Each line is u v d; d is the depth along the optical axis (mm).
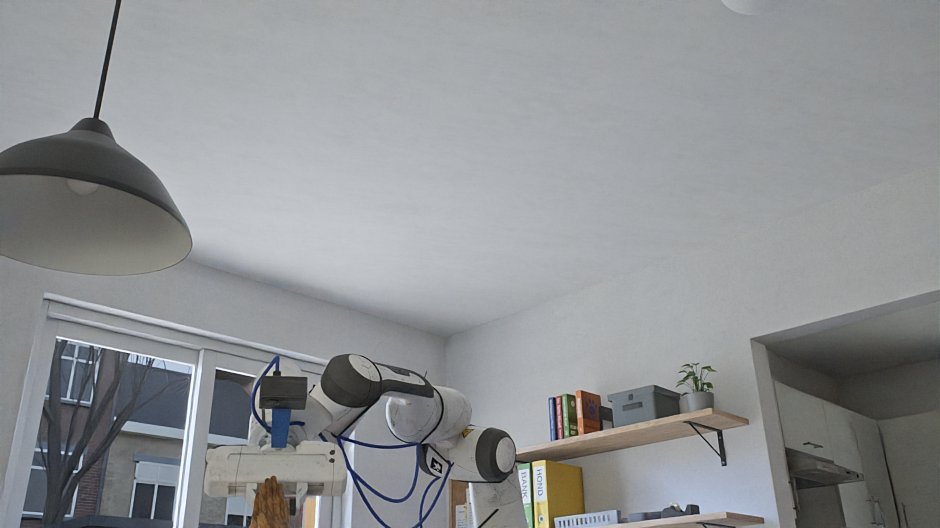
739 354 3615
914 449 5240
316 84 2700
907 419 5317
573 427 3926
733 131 3003
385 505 4317
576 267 4096
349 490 4212
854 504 4782
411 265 4035
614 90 2762
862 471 5013
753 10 2325
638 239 3817
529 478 3867
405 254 3917
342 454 1260
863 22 2476
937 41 2563
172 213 1358
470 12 2402
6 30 2435
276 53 2553
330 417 1295
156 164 3134
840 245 3431
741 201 3497
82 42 2489
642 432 3583
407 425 1531
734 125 2968
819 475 4413
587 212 3561
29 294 3365
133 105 2787
